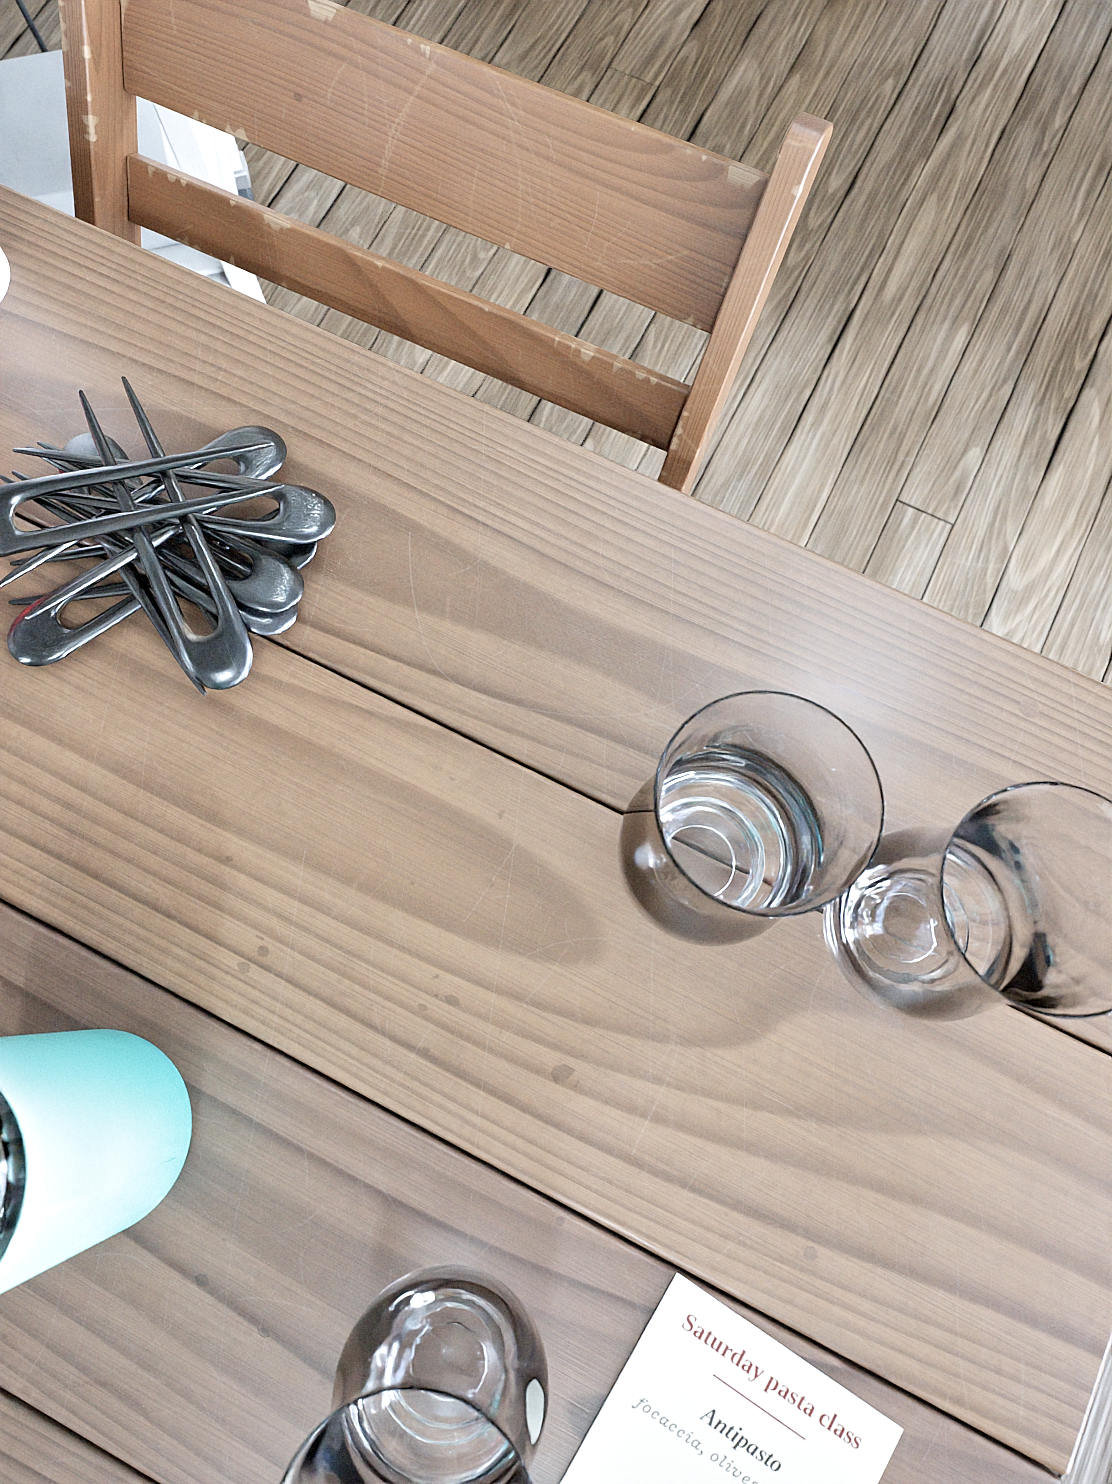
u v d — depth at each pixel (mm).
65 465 468
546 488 498
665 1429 394
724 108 1497
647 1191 417
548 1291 408
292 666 473
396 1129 423
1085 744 467
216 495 444
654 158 537
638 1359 400
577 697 471
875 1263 411
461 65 544
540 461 502
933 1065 431
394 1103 425
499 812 457
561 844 453
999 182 1467
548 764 463
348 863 450
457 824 455
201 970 438
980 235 1444
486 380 1378
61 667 472
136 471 446
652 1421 395
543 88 539
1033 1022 436
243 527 462
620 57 1519
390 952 441
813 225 1446
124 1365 400
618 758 464
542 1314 406
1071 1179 420
